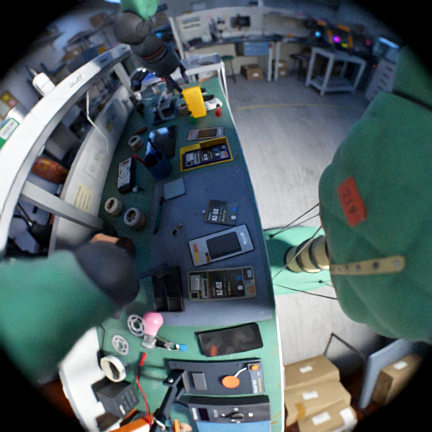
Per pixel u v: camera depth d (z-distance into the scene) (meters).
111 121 0.576
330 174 0.233
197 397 0.231
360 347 0.645
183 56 1.468
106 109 0.532
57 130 1.091
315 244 0.531
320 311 0.853
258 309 0.318
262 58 1.909
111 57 0.237
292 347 0.790
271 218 1.165
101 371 0.262
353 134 0.150
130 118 0.718
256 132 1.518
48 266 0.058
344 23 0.851
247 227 0.392
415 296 0.063
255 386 0.229
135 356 0.299
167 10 1.939
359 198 0.155
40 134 0.124
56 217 0.324
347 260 0.191
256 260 0.361
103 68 0.234
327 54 1.077
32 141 0.106
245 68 1.878
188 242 0.400
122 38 0.131
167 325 0.330
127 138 0.617
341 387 0.352
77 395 0.130
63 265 0.073
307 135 1.421
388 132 0.098
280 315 0.901
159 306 0.348
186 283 0.364
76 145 1.404
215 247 0.385
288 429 0.246
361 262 0.150
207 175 0.469
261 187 1.272
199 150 0.504
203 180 0.465
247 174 0.453
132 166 0.514
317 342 0.765
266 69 2.084
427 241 0.061
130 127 0.674
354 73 1.479
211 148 0.499
